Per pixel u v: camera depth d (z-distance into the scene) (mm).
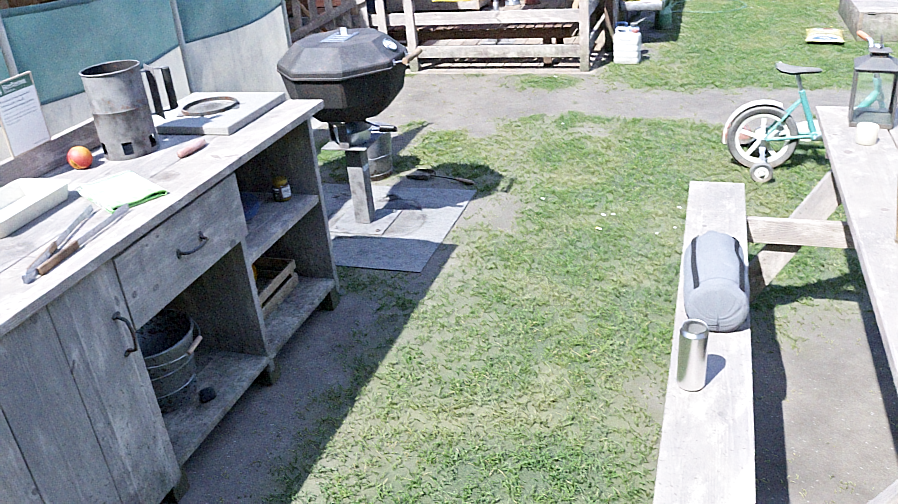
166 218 2096
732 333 2016
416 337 2929
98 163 2422
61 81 2762
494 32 6283
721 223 2579
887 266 1670
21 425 1655
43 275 1747
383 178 4409
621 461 2257
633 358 2689
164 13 3276
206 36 3550
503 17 6089
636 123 4893
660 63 6092
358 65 3292
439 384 2670
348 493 2229
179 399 2449
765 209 3629
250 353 2705
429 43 7445
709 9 7771
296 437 2484
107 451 1916
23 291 1685
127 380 1972
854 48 6062
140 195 2095
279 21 4142
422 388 2647
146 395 2046
